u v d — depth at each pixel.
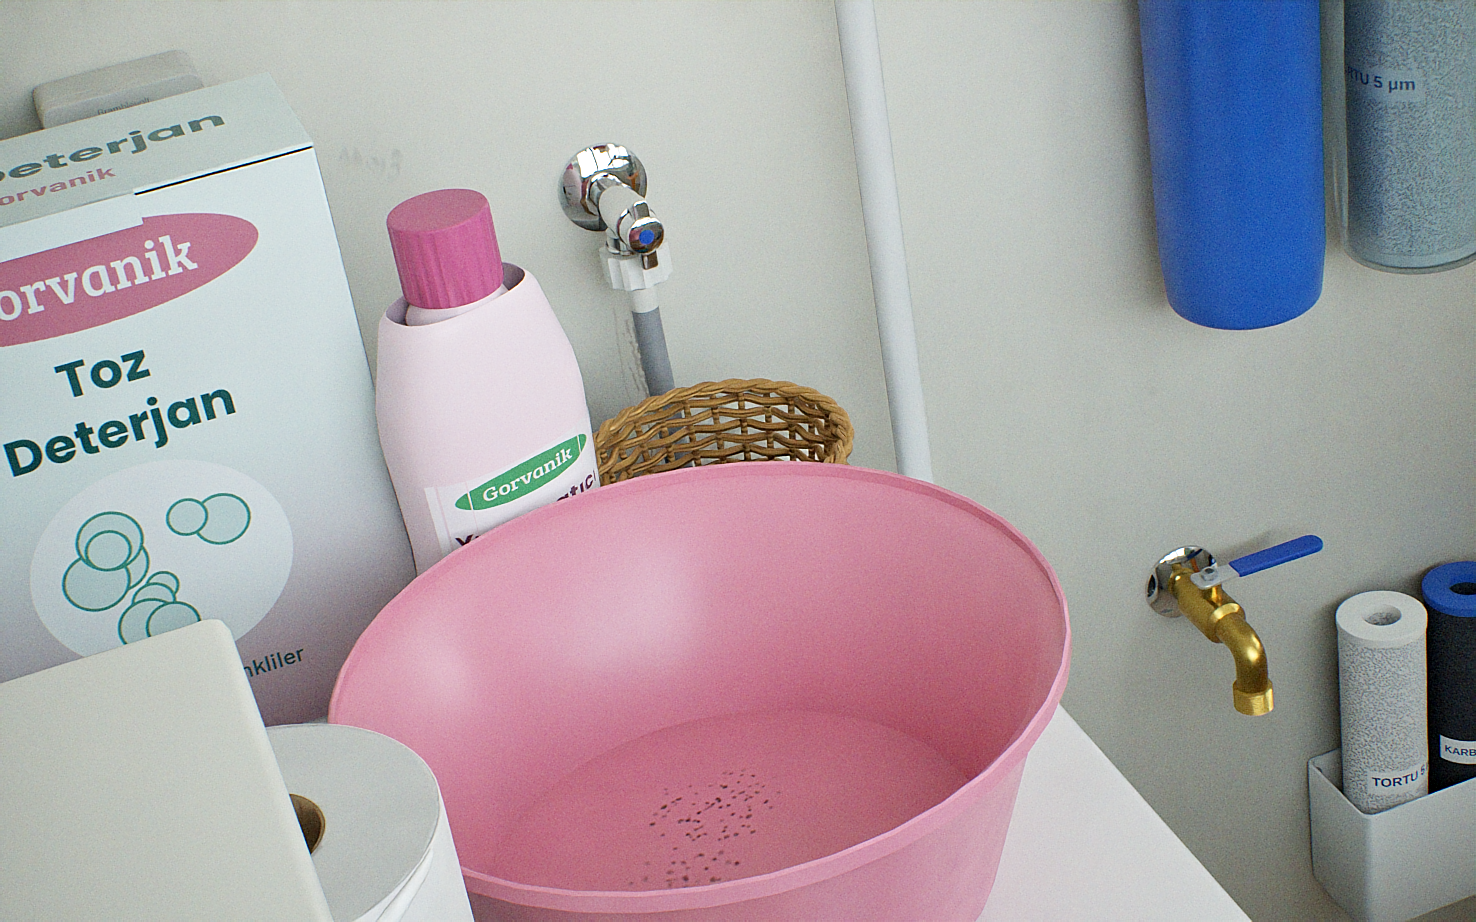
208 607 1.243
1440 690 1.797
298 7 1.350
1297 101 1.457
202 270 1.167
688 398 1.398
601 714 1.223
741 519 1.215
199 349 1.183
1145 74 1.489
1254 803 1.855
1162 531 1.713
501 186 1.436
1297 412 1.710
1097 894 1.090
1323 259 1.533
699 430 1.409
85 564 1.210
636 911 0.948
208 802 0.259
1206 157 1.470
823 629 1.217
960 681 1.166
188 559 1.228
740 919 0.969
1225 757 1.825
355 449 1.234
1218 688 1.793
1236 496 1.723
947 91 1.510
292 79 1.366
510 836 1.178
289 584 1.253
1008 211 1.561
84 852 0.255
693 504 1.215
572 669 1.213
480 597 1.182
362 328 1.443
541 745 1.204
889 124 1.506
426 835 0.857
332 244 1.184
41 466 1.181
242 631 1.255
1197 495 1.711
